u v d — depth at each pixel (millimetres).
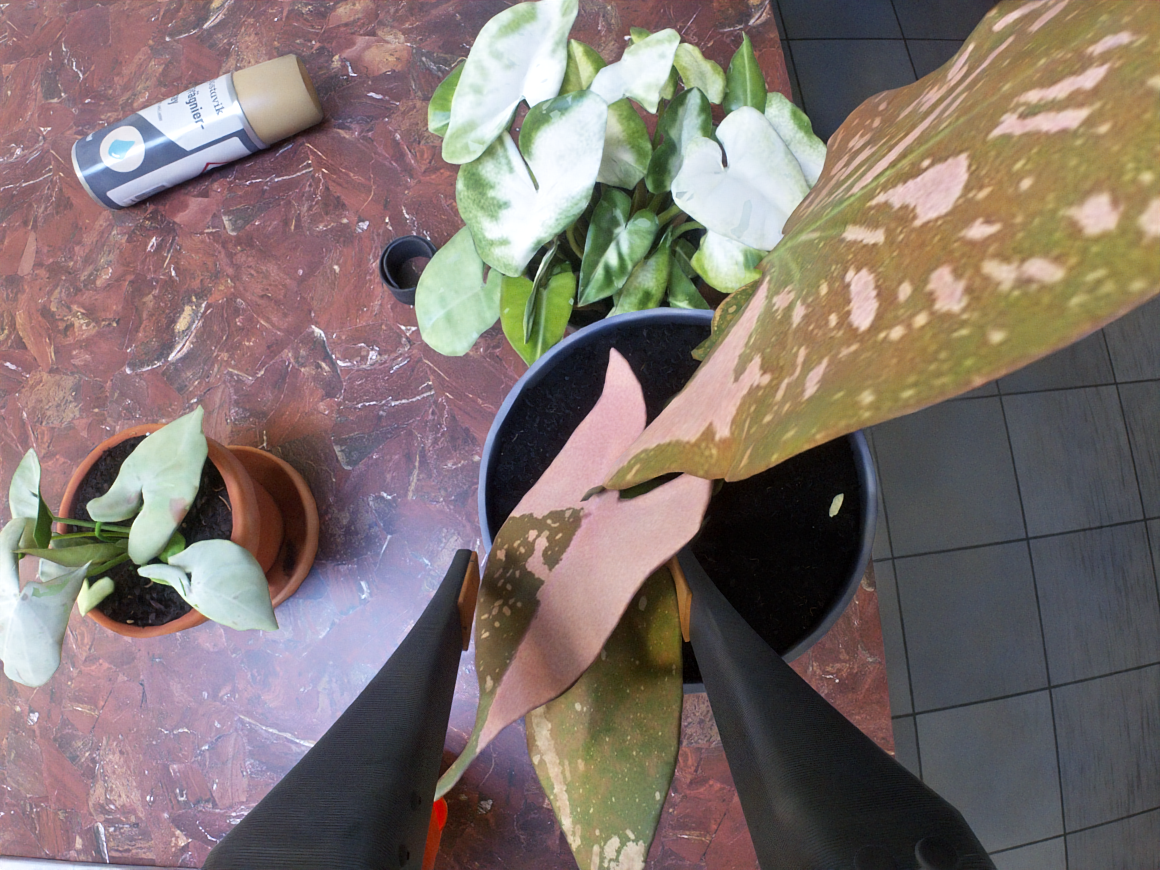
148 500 323
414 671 93
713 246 338
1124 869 1185
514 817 427
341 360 485
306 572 452
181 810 424
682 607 120
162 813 423
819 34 1540
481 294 310
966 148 56
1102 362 1389
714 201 294
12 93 533
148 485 324
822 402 52
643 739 118
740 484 191
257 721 437
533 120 256
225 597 332
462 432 475
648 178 300
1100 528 1320
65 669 440
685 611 118
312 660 445
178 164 471
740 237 296
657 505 125
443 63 533
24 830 417
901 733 1244
